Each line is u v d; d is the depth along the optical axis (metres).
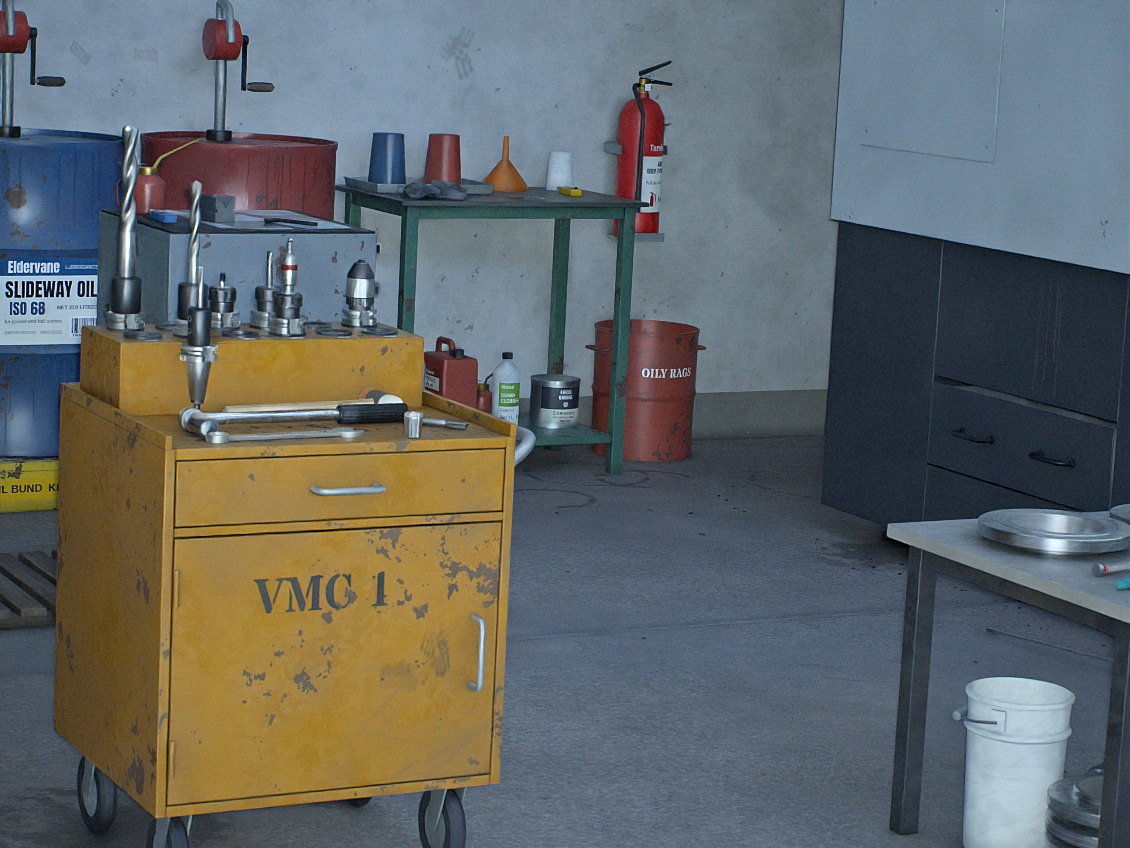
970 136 7.218
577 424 8.830
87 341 4.787
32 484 7.663
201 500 4.401
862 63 7.659
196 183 4.705
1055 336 6.983
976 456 7.289
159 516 4.392
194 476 4.389
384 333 4.883
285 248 6.485
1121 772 4.570
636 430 8.948
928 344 7.473
